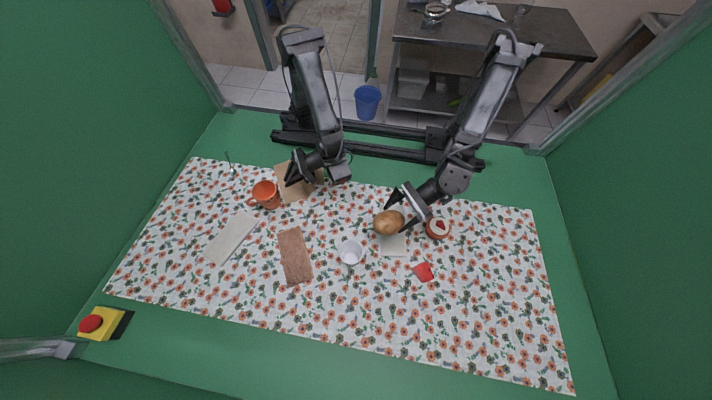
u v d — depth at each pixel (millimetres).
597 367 567
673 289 477
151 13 674
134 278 660
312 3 3233
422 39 1345
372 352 578
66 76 517
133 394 454
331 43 2711
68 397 401
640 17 1486
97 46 562
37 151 491
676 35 511
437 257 699
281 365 563
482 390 543
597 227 652
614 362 559
